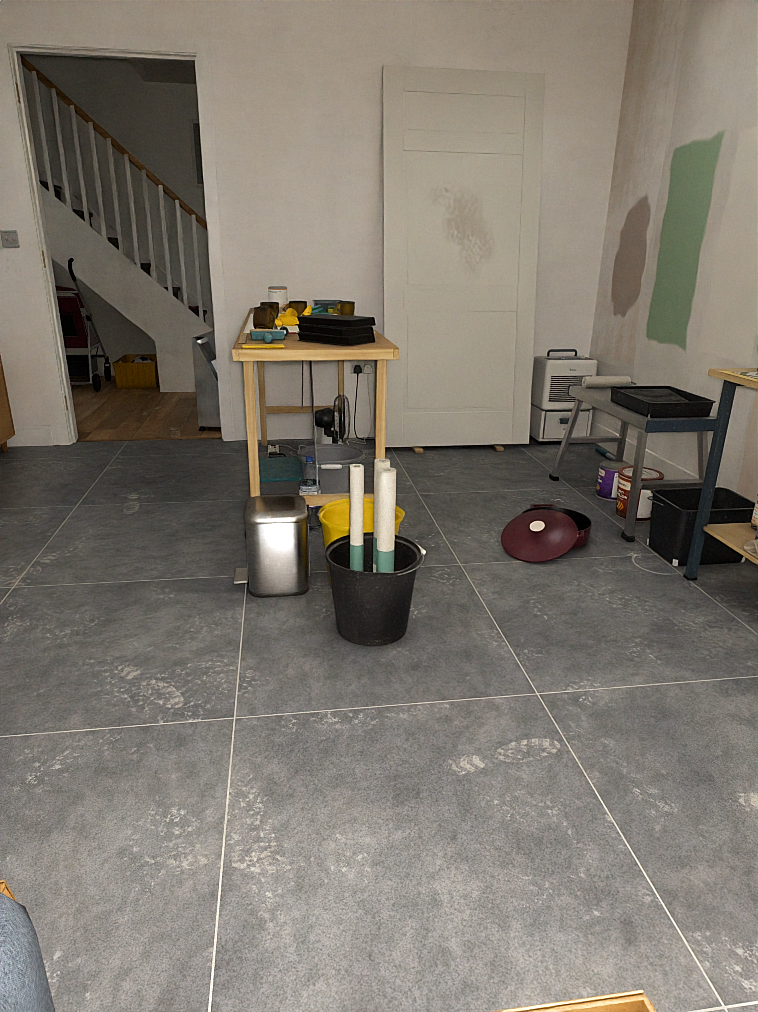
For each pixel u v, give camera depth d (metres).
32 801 1.407
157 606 2.187
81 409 4.880
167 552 2.581
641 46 3.528
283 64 3.459
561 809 1.406
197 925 1.153
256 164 3.606
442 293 3.790
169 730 1.622
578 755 1.559
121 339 6.120
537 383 4.101
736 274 2.868
